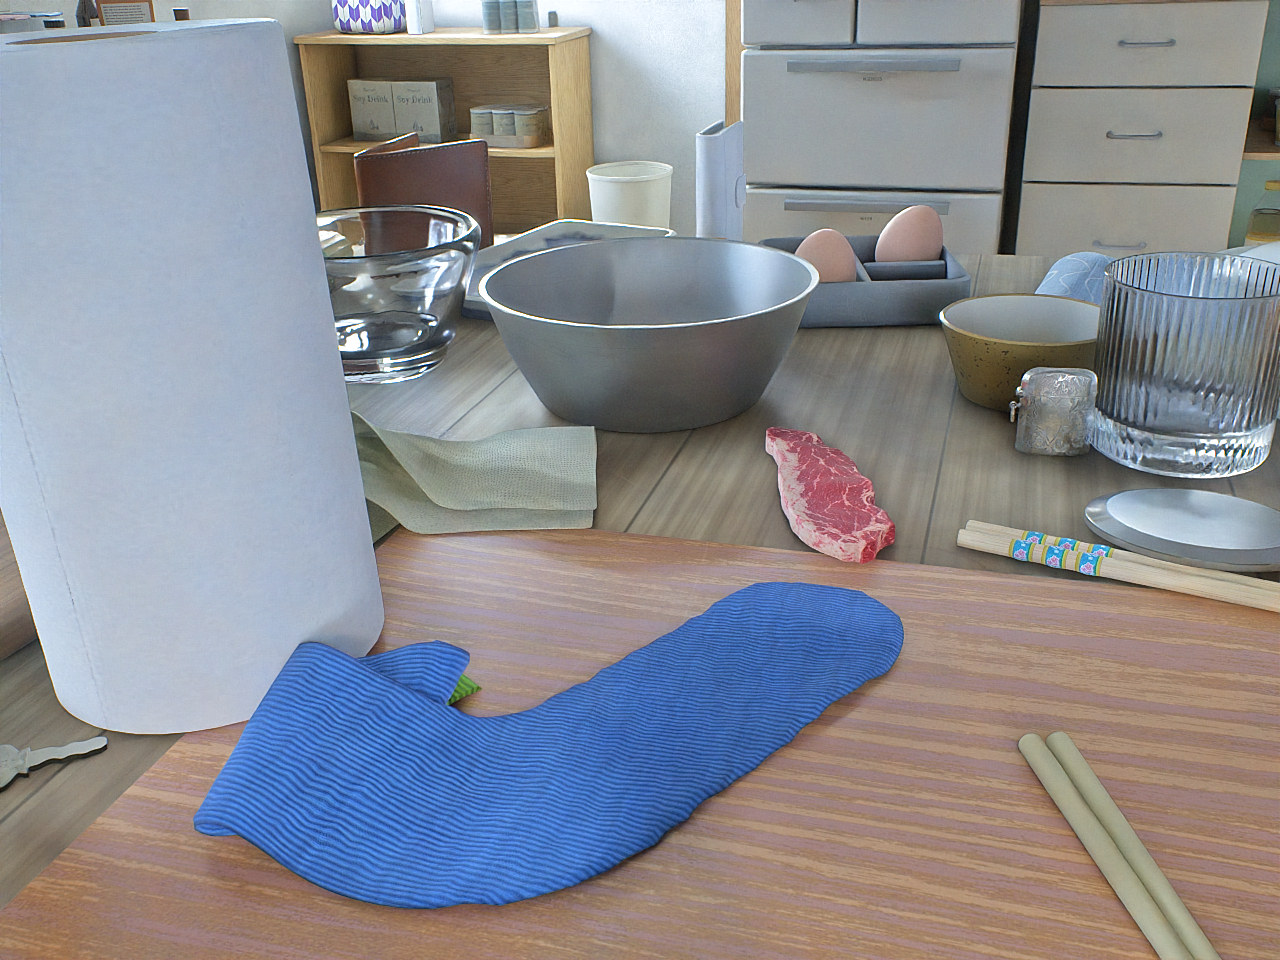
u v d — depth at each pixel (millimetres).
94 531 401
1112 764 399
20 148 354
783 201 3413
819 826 376
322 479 433
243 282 391
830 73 3249
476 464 632
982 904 346
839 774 398
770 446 637
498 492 596
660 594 506
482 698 443
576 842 367
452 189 1019
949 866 359
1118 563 505
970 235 3309
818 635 463
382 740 397
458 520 572
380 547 552
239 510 409
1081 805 370
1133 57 3179
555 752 405
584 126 4177
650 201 3894
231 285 388
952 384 727
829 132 3307
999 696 435
